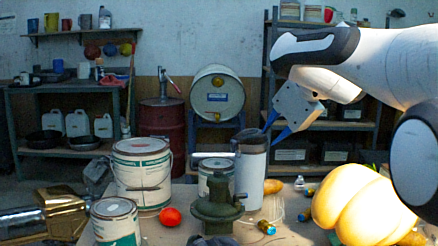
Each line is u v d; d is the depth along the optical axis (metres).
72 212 1.578
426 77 0.279
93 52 2.798
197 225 0.897
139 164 0.908
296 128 0.768
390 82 0.339
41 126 2.985
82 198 1.699
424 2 2.806
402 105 0.350
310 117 0.741
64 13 2.740
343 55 0.396
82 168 2.949
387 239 0.695
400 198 0.240
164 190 0.974
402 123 0.240
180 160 2.844
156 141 1.016
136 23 2.810
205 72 2.454
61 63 2.675
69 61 2.882
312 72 0.559
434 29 0.279
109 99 3.000
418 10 2.832
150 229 0.865
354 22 2.511
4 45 2.789
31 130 3.056
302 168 2.804
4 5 2.664
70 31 2.596
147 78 2.957
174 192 1.084
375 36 0.374
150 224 0.889
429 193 0.201
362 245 0.680
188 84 2.988
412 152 0.213
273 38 2.435
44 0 2.686
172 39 2.869
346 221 0.687
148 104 2.714
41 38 2.797
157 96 3.010
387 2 2.808
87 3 2.727
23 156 3.122
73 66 2.898
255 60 2.953
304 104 0.738
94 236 0.809
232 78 2.302
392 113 3.140
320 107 0.734
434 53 0.266
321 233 0.861
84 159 3.153
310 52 0.459
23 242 1.425
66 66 2.894
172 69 2.950
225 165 1.021
